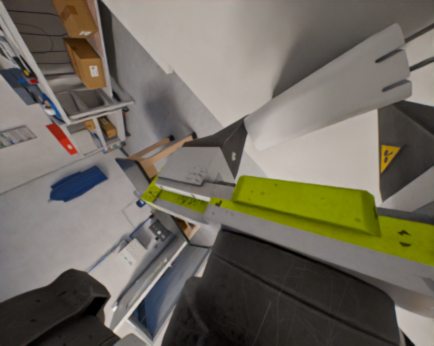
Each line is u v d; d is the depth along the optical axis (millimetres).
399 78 53
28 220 2272
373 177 132
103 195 2937
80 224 2580
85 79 1432
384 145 68
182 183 75
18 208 2266
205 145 90
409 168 51
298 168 172
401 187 54
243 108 170
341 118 71
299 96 75
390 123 66
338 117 71
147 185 1203
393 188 58
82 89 1827
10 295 1904
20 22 1152
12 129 1684
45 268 2165
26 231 2215
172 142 1922
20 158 2036
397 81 54
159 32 177
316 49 108
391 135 64
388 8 81
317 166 157
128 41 1342
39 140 2043
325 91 68
